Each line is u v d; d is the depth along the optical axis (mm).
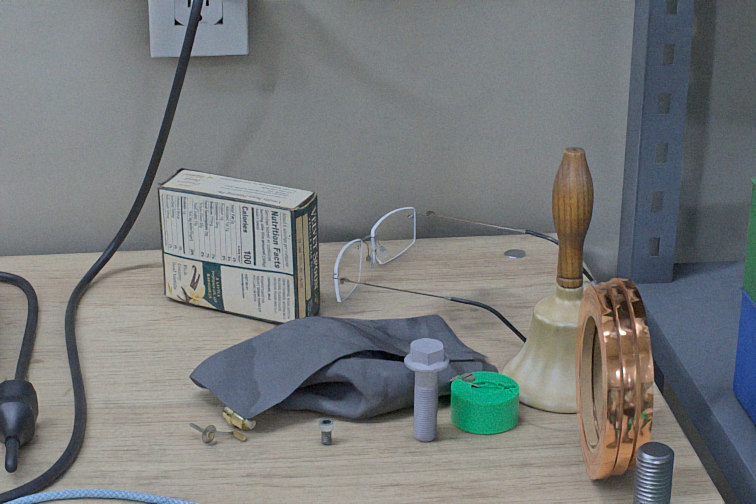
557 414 1107
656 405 1119
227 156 1335
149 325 1219
